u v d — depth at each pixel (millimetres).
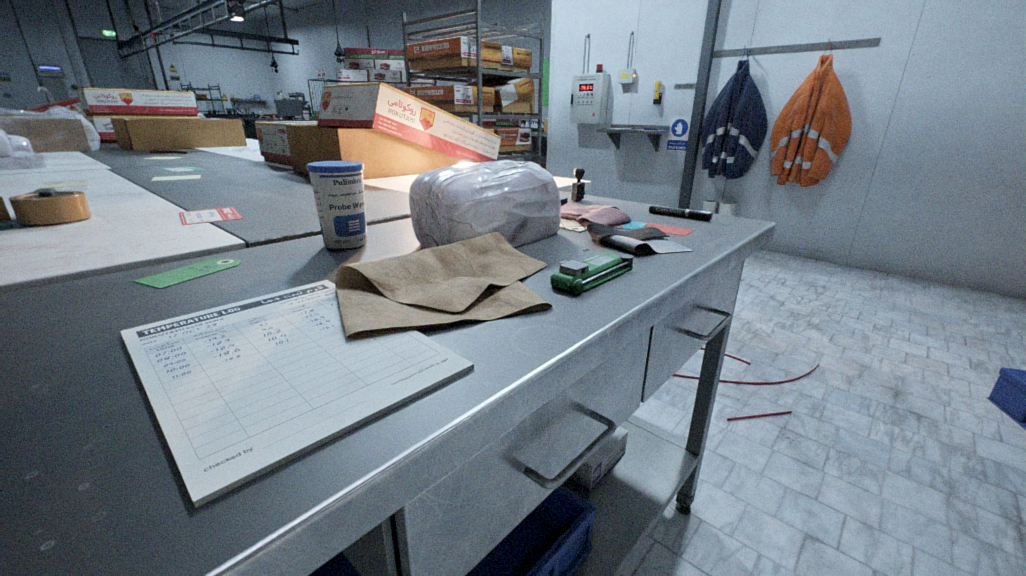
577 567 862
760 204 3708
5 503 252
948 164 2901
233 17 6922
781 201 3599
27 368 383
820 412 1702
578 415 535
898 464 1450
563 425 512
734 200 3836
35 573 214
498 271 602
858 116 3139
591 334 456
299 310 491
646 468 1126
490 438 356
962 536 1202
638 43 4027
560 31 4518
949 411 1718
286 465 282
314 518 249
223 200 1115
